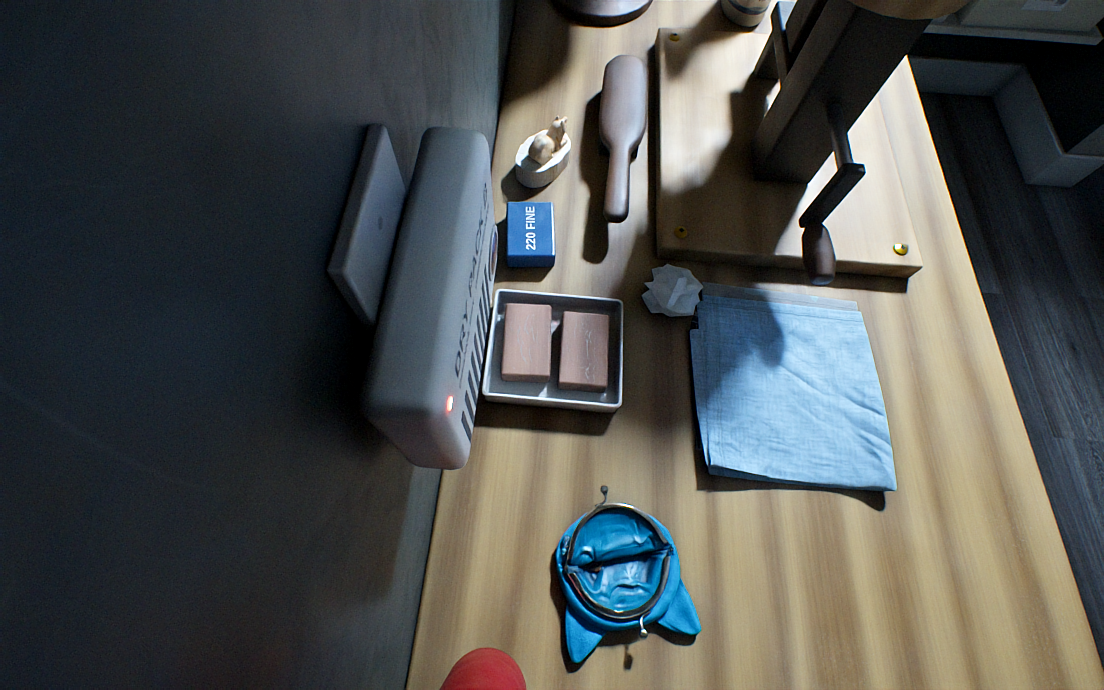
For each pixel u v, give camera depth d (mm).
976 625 402
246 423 136
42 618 85
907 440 461
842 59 425
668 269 490
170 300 105
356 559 237
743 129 586
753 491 438
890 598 408
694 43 645
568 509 427
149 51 95
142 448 102
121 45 89
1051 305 1578
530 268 527
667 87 612
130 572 102
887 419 469
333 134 173
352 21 181
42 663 85
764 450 444
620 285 521
